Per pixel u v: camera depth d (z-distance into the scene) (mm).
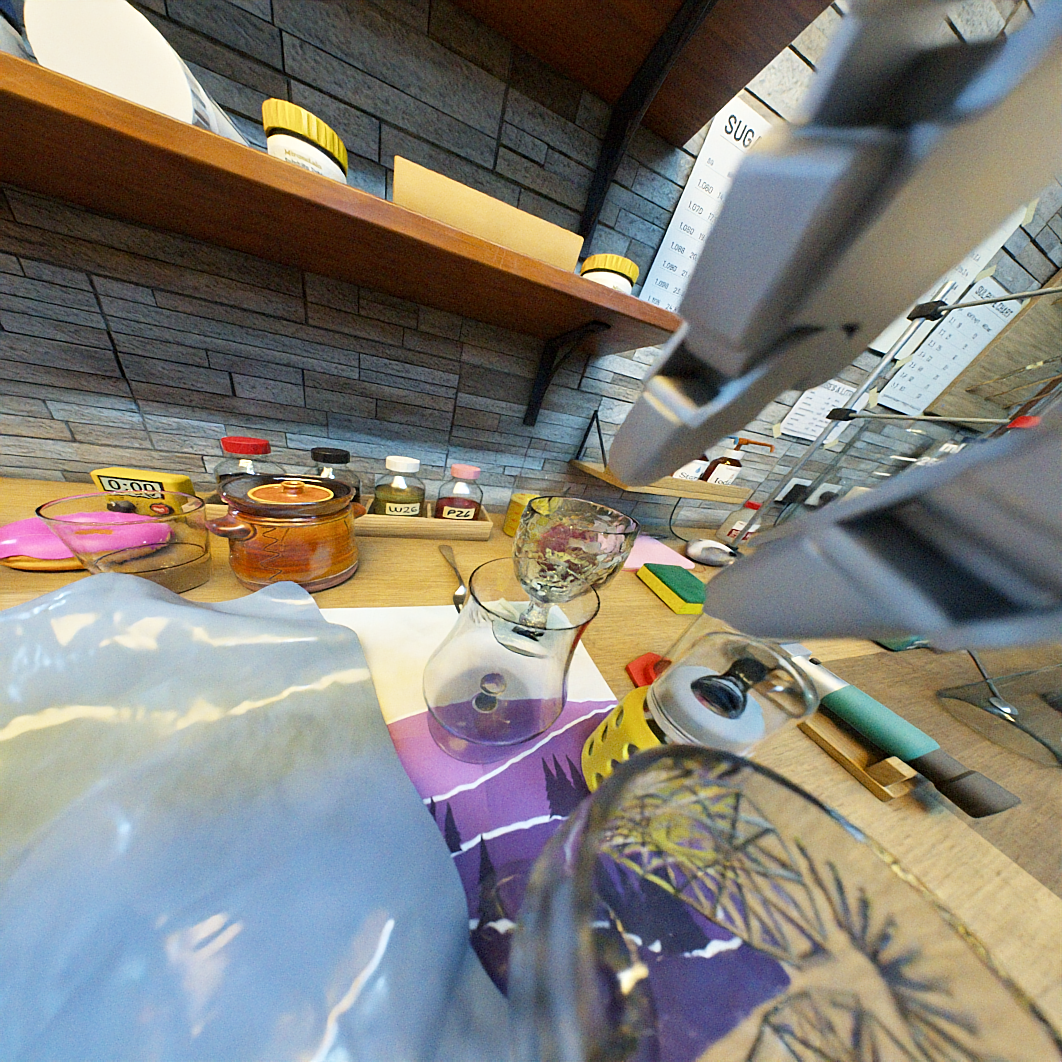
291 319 388
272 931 97
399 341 429
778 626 54
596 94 336
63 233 308
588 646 296
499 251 256
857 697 236
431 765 175
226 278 355
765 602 55
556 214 392
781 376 55
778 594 52
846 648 380
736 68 290
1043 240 584
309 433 469
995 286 613
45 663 167
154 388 395
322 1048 79
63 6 189
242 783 141
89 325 349
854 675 331
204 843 118
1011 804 175
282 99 295
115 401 392
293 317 387
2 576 246
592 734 193
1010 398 818
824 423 718
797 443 748
